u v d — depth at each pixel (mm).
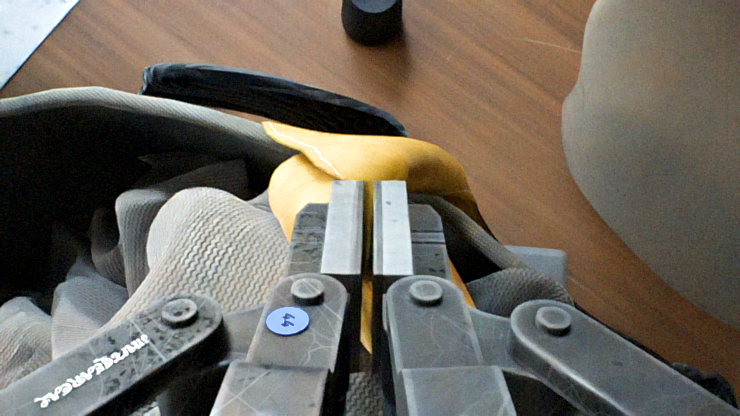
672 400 80
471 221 209
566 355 87
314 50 339
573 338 90
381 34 328
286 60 338
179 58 336
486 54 341
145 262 229
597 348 88
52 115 259
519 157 332
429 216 129
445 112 335
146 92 268
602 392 81
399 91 336
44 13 338
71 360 85
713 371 317
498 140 334
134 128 291
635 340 304
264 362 85
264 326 91
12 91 331
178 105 220
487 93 338
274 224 187
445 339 90
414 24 343
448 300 97
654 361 86
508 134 334
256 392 74
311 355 86
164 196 237
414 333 91
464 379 76
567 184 331
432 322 93
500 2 346
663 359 301
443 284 101
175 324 90
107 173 316
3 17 337
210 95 279
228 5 342
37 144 283
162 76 257
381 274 105
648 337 319
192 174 253
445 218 209
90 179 315
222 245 176
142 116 271
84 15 339
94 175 316
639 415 78
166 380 86
